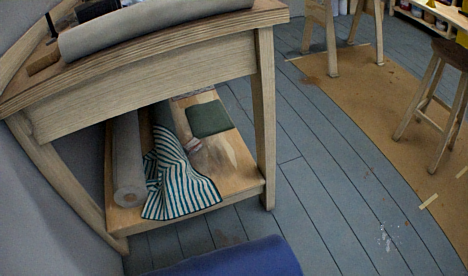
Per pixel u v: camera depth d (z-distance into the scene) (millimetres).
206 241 1075
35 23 731
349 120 1482
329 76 1830
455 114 885
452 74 1739
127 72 579
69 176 752
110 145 1242
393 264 849
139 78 600
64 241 634
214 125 1232
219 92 1833
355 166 1243
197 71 640
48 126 582
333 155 1315
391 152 1263
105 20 451
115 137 1090
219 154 1112
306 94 1705
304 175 1254
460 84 814
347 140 1374
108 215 949
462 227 847
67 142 893
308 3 1690
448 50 838
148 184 1014
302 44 2042
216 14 531
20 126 523
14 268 365
